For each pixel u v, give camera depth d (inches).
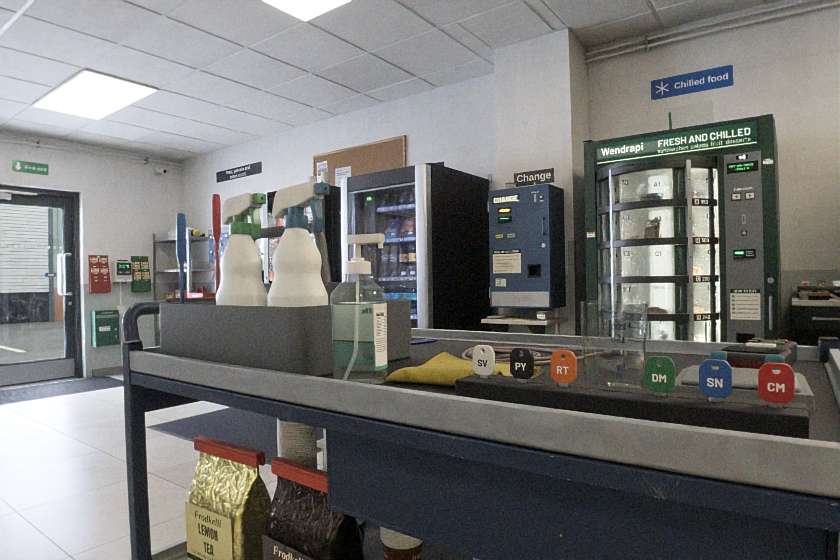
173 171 266.79
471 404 18.17
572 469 16.06
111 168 241.69
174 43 137.56
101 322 233.06
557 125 135.95
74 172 228.57
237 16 124.63
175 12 121.39
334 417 22.12
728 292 100.47
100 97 173.33
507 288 133.86
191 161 265.23
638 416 16.61
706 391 16.16
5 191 209.63
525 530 18.25
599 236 120.83
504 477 18.72
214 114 198.14
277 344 26.69
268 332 27.09
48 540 82.33
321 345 27.12
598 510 16.72
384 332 24.94
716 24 126.38
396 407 20.13
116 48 139.10
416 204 134.70
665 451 14.46
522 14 126.62
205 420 157.38
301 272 28.22
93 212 235.16
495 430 17.63
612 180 108.76
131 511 33.31
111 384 216.53
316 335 26.85
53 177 221.64
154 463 120.03
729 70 124.90
